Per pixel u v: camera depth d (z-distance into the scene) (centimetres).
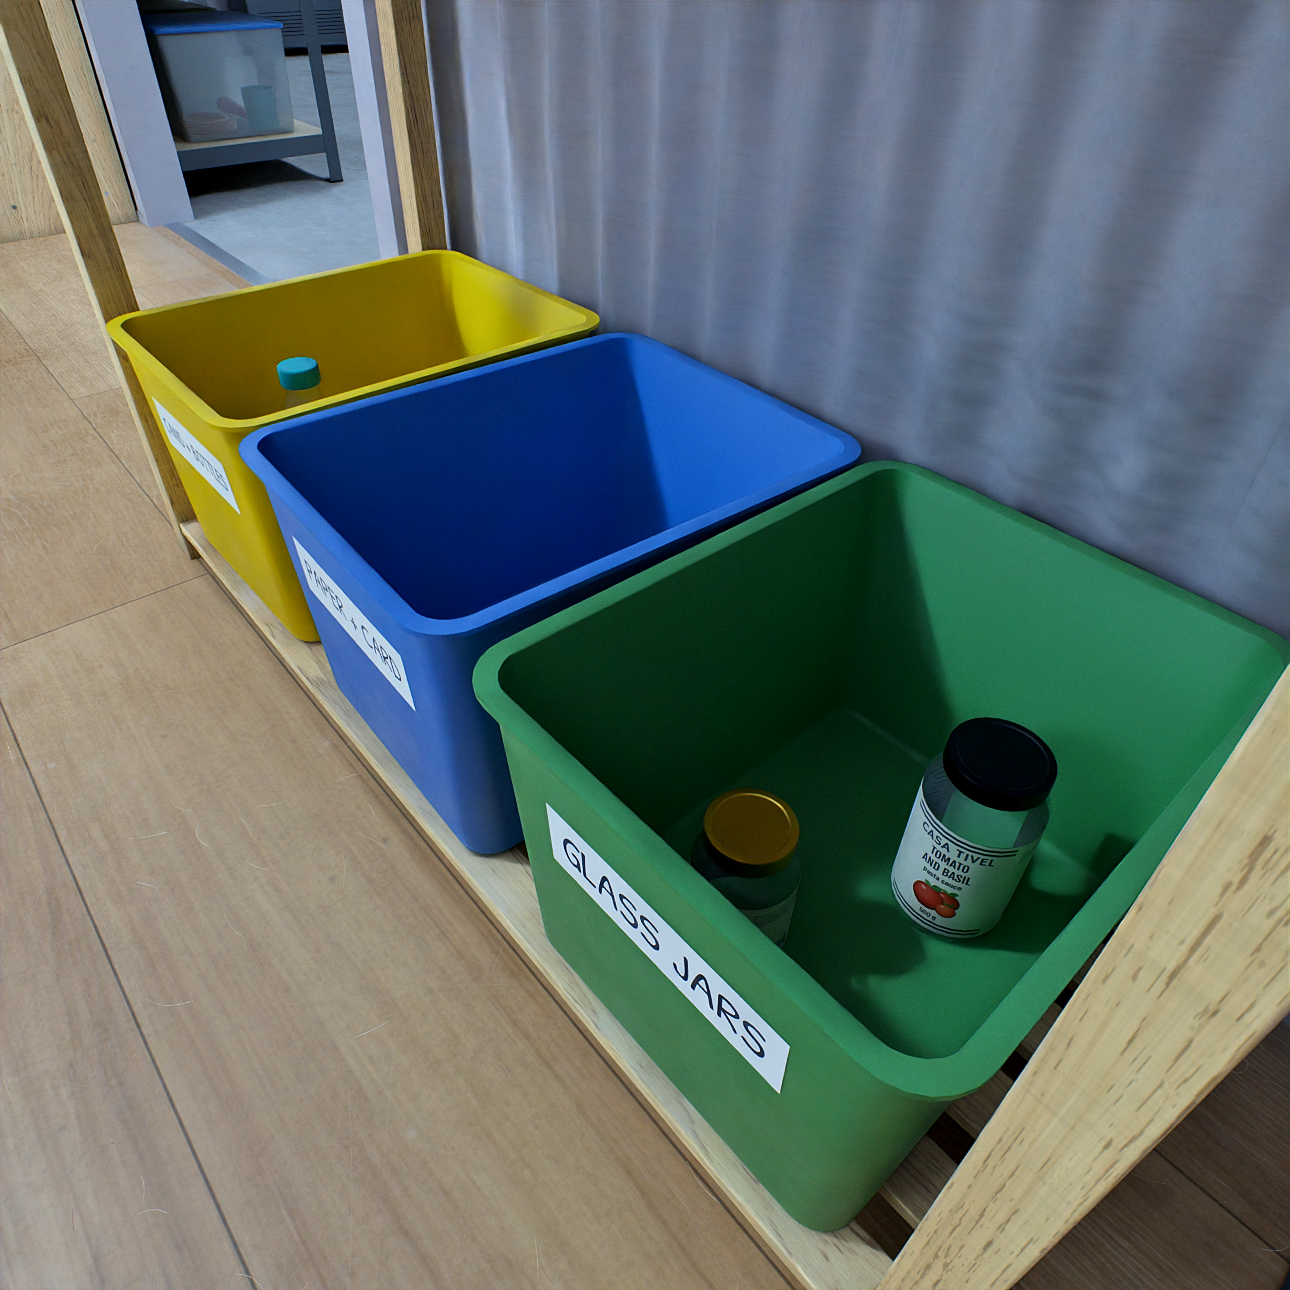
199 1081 56.4
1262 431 49.6
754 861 51.1
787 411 70.3
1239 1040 18.7
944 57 53.9
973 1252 30.8
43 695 83.0
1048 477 59.8
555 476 84.5
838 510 62.2
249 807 73.7
